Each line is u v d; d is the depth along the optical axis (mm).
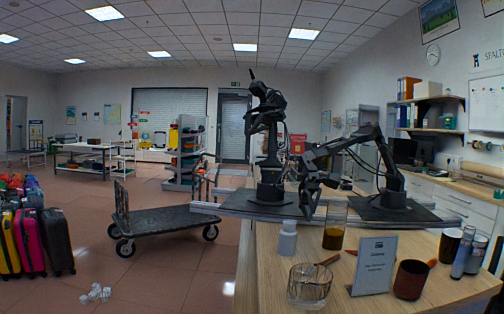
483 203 1392
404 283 465
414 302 447
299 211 1024
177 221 2584
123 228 2253
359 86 5194
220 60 7490
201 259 2376
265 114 787
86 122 8748
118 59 7121
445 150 2432
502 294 588
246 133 787
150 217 2621
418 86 2657
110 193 4302
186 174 4886
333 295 525
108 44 5553
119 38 5181
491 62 1585
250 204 1102
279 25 4472
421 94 2600
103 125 8727
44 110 8126
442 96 2156
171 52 6603
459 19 1959
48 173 5264
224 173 6890
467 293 417
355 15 3590
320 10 3625
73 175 5364
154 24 4494
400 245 761
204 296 1785
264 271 647
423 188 2289
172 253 2442
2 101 5821
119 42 5475
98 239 2504
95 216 3147
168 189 4835
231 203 1105
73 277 1717
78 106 8707
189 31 4970
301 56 6509
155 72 8478
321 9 3584
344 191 1562
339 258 710
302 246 802
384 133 4066
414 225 897
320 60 6710
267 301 514
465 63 1996
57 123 8811
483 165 1673
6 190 2153
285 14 3941
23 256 1457
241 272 1049
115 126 8710
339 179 808
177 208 2994
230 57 7097
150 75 8494
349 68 5773
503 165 1502
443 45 2346
